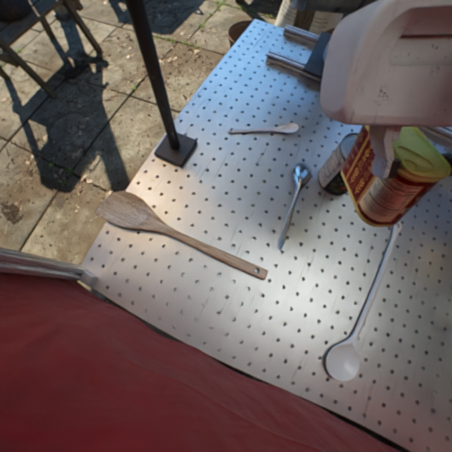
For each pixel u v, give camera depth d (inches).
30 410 3.85
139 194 15.89
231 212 15.90
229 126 17.72
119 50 59.91
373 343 13.05
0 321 5.83
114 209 15.20
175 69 57.12
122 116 52.07
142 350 9.52
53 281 11.27
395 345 12.99
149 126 51.15
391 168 6.86
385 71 5.00
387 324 13.39
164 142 16.65
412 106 5.46
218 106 18.34
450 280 14.26
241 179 16.33
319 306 13.79
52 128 51.20
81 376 5.49
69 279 12.53
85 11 66.27
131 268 14.36
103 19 64.89
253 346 13.07
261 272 13.93
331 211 15.72
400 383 12.30
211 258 14.65
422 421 11.70
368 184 8.75
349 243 15.04
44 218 44.21
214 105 18.37
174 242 14.92
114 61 58.40
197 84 55.35
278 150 17.12
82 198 45.62
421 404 11.96
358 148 9.34
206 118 17.93
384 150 6.52
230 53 20.52
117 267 14.35
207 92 18.82
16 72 57.45
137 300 13.77
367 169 8.77
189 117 17.95
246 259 14.66
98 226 43.86
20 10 43.91
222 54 59.49
